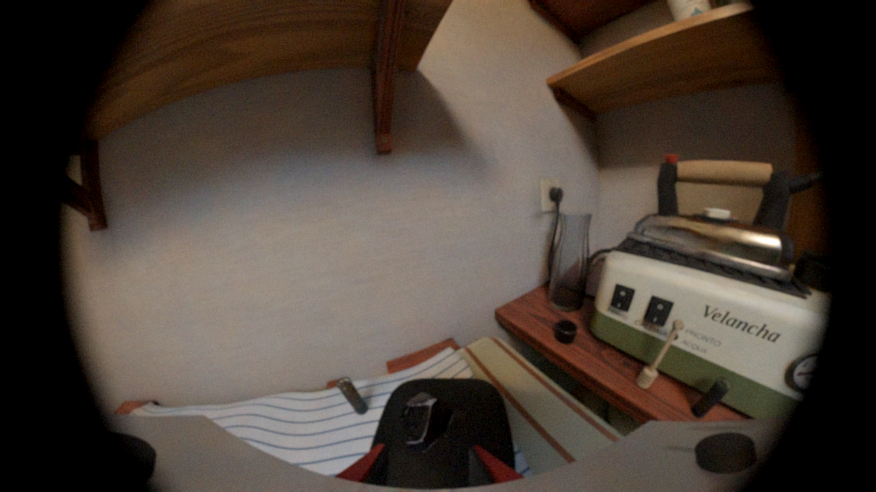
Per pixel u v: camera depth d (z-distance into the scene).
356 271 0.235
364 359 0.262
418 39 0.142
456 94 0.244
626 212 0.462
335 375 0.242
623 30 0.230
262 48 0.083
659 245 0.172
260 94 0.126
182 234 0.107
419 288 0.284
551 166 0.380
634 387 0.130
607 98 0.328
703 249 0.111
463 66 0.236
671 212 0.156
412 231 0.261
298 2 0.057
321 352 0.227
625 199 0.456
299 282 0.200
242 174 0.141
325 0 0.065
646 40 0.112
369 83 0.186
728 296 0.063
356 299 0.241
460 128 0.261
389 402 0.143
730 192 0.162
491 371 0.212
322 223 0.203
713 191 0.204
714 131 0.158
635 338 0.158
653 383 0.121
